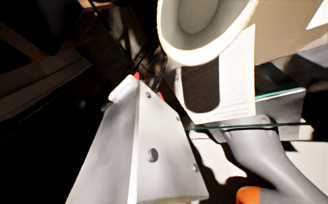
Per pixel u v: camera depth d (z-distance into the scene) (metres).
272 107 0.447
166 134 0.069
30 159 2.650
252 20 0.202
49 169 2.385
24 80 0.751
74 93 1.359
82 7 0.490
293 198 0.342
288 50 0.228
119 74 1.268
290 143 0.854
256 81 1.017
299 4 0.185
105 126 0.078
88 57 1.131
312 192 0.336
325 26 0.200
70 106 2.203
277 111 0.458
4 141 0.987
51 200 1.706
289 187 0.355
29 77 0.771
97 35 0.974
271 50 0.231
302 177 0.363
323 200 0.326
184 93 0.341
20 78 0.740
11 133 1.012
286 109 0.443
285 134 0.564
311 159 0.770
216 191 0.850
